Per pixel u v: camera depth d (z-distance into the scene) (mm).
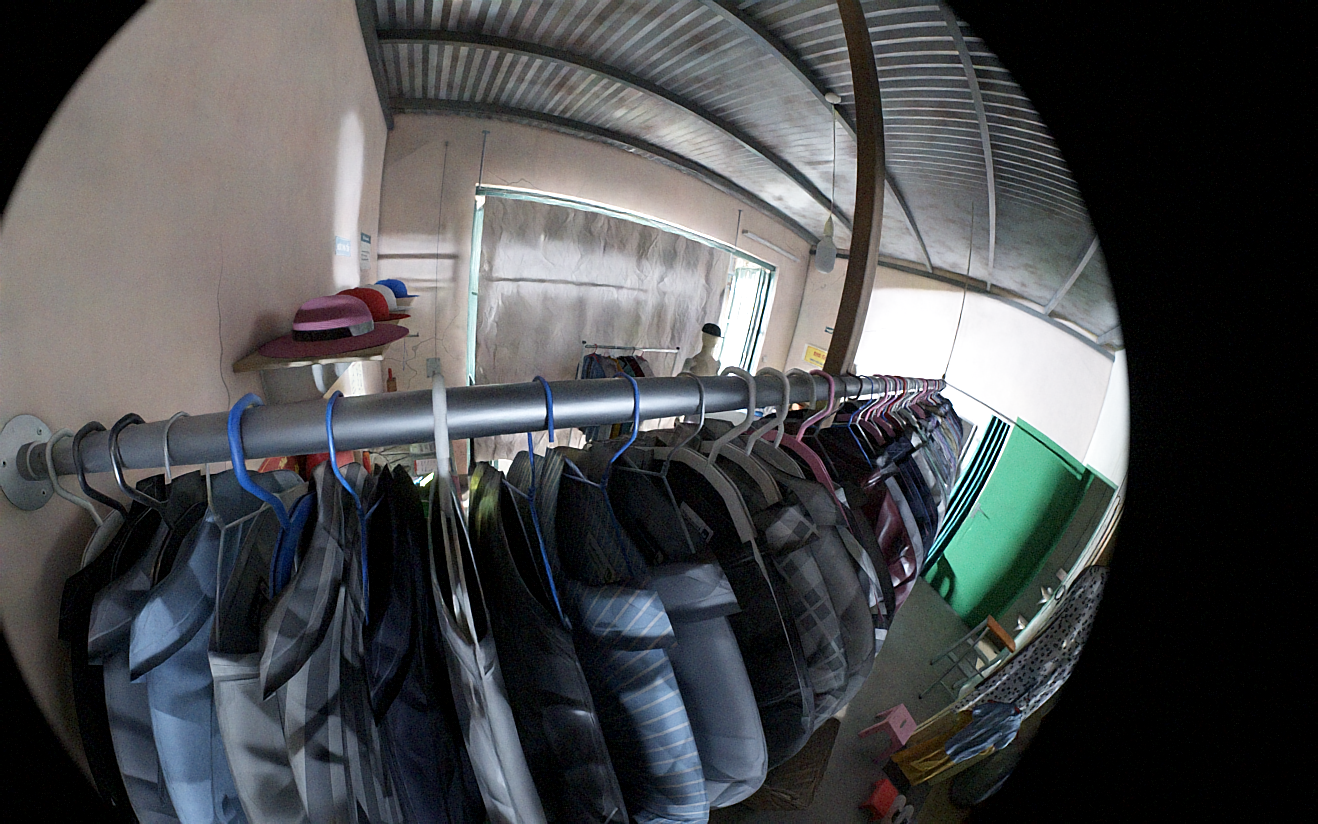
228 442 110
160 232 182
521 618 191
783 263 3062
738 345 3677
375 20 525
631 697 160
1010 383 952
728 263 2767
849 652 166
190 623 101
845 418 425
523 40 809
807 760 684
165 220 183
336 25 345
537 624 171
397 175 1676
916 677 921
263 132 332
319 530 177
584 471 348
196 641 100
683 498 309
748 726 127
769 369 236
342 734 107
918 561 249
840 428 414
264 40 164
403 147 1586
